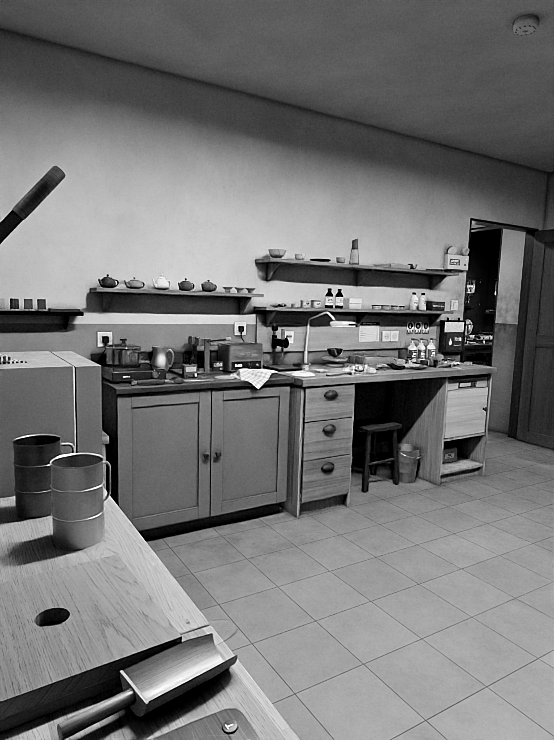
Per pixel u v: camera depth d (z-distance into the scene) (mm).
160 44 2713
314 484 3228
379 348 4152
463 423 3926
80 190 2889
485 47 2645
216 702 664
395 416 4216
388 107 3485
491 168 4597
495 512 3394
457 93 3224
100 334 3032
